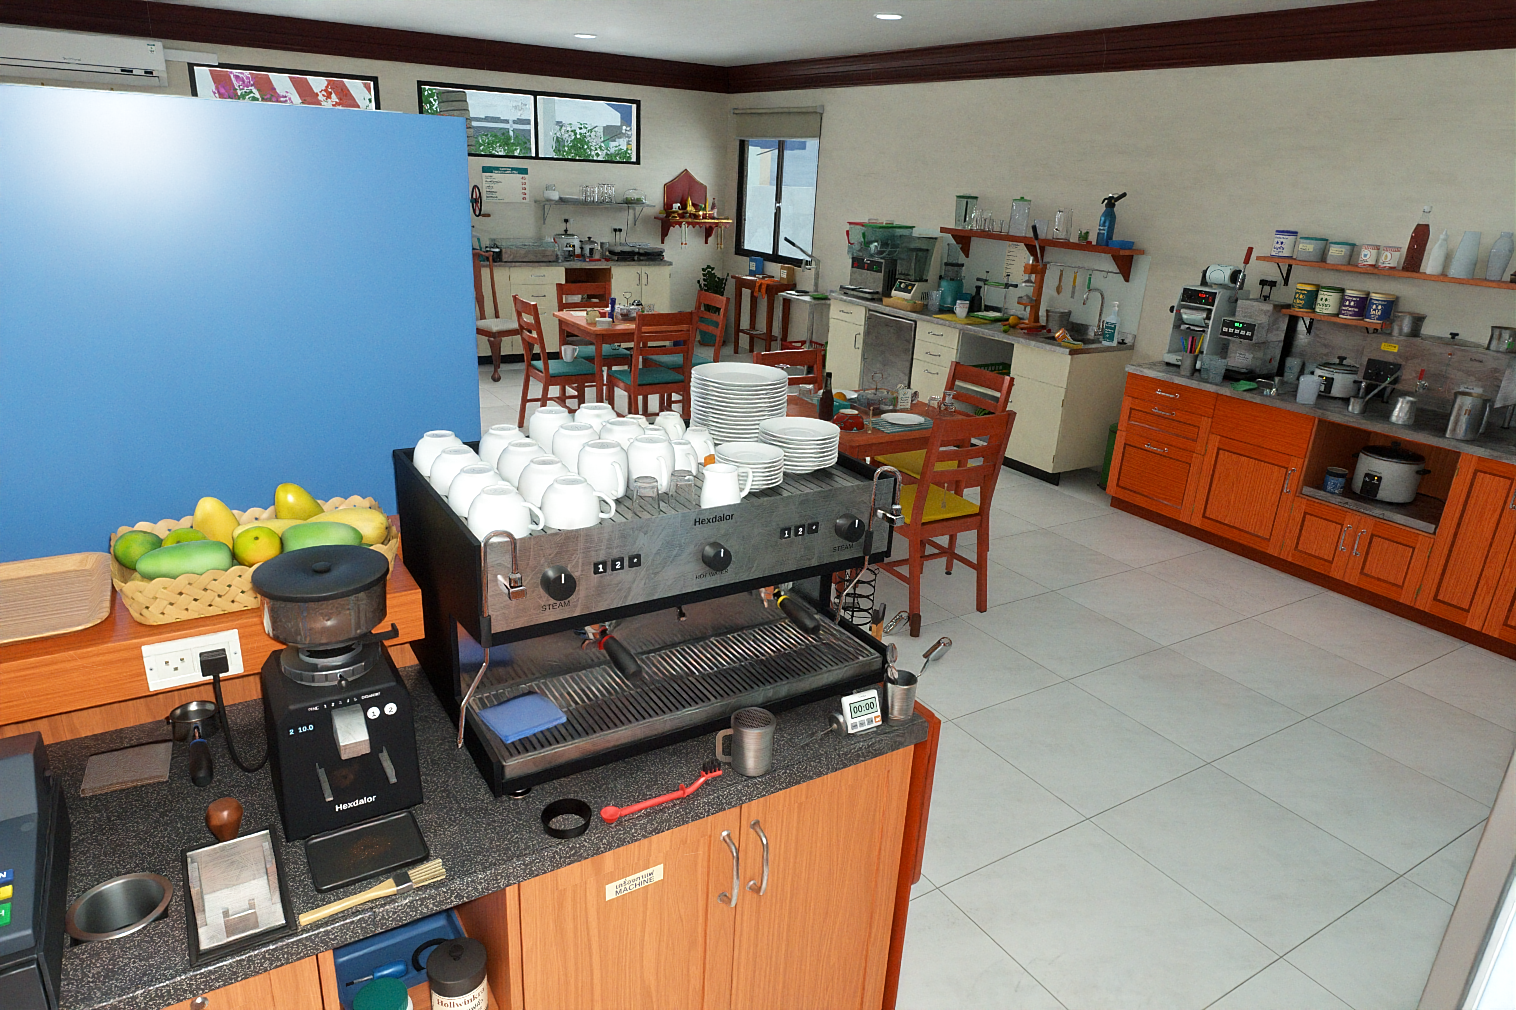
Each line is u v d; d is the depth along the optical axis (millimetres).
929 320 6548
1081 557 4819
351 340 1853
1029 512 5426
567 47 8264
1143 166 5671
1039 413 5871
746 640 1835
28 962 1040
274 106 1666
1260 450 4715
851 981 1918
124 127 1565
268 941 1185
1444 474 4546
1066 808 2889
